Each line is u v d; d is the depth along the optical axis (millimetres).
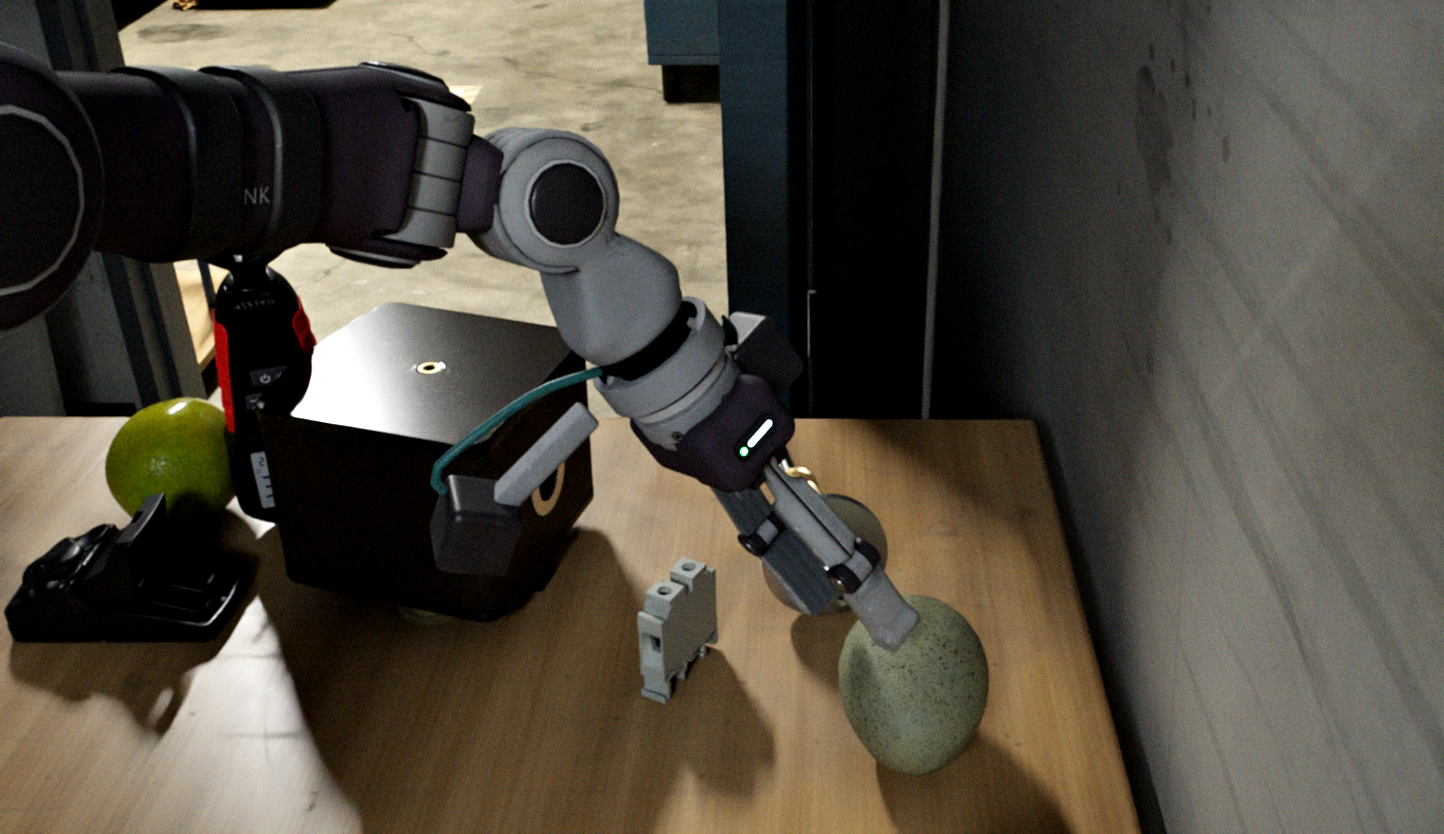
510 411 455
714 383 463
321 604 662
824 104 1820
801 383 1408
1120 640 643
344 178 372
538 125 3485
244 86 348
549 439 464
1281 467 419
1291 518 410
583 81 3787
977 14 1244
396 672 619
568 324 451
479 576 611
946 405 1530
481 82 3800
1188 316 525
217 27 4349
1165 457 559
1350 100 365
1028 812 538
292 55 4063
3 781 568
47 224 281
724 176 857
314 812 549
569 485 675
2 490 756
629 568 679
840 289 1947
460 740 581
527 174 413
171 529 706
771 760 565
